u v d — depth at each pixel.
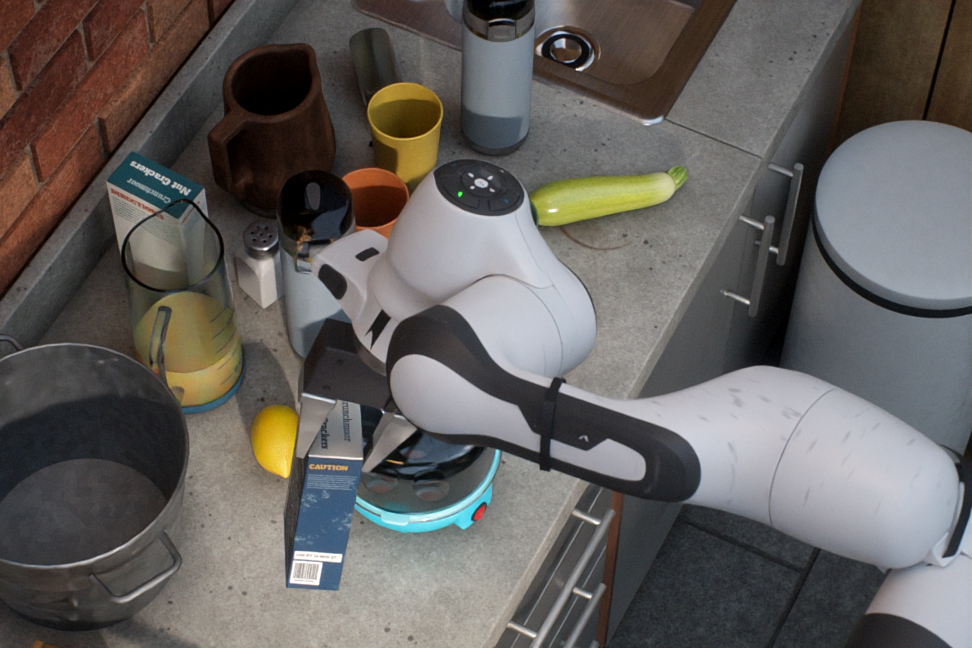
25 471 2.360
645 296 2.523
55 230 2.449
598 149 2.641
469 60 2.513
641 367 2.470
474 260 1.716
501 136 2.597
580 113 2.672
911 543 1.543
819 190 3.031
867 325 3.024
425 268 1.727
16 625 2.276
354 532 2.346
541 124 2.661
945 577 1.563
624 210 2.570
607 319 2.505
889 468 1.540
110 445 2.362
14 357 2.249
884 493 1.535
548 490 2.379
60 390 2.302
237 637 2.274
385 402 1.878
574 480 2.387
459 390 1.639
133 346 2.473
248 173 2.501
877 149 3.064
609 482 1.616
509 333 1.669
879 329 3.017
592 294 2.523
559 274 1.721
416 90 2.540
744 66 2.719
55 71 2.317
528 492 2.377
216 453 2.397
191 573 2.315
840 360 3.119
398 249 1.740
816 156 3.191
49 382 2.290
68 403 2.317
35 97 2.300
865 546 1.553
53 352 2.261
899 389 3.111
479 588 2.312
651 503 3.053
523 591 2.349
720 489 1.595
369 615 2.292
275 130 2.445
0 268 2.378
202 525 2.347
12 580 2.167
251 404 2.433
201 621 2.284
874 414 1.574
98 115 2.464
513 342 1.668
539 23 2.981
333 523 2.000
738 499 1.597
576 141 2.648
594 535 2.550
